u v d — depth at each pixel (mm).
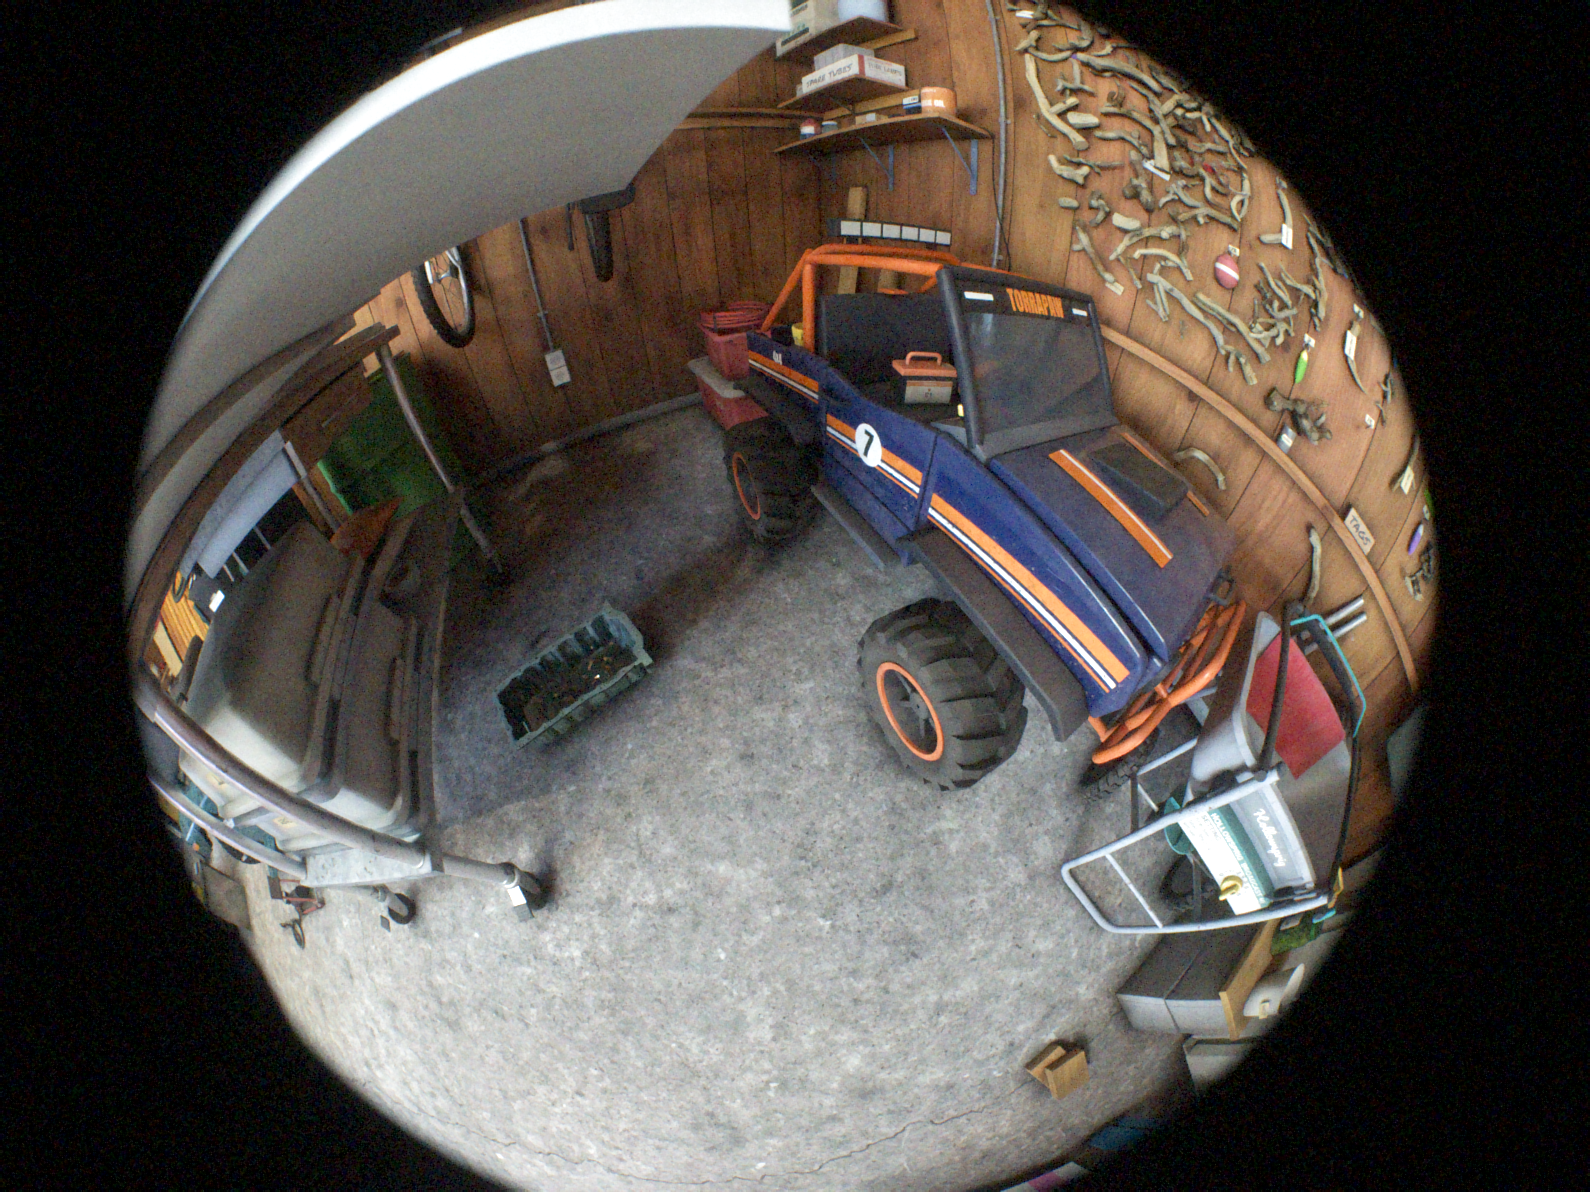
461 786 828
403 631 590
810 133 936
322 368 325
